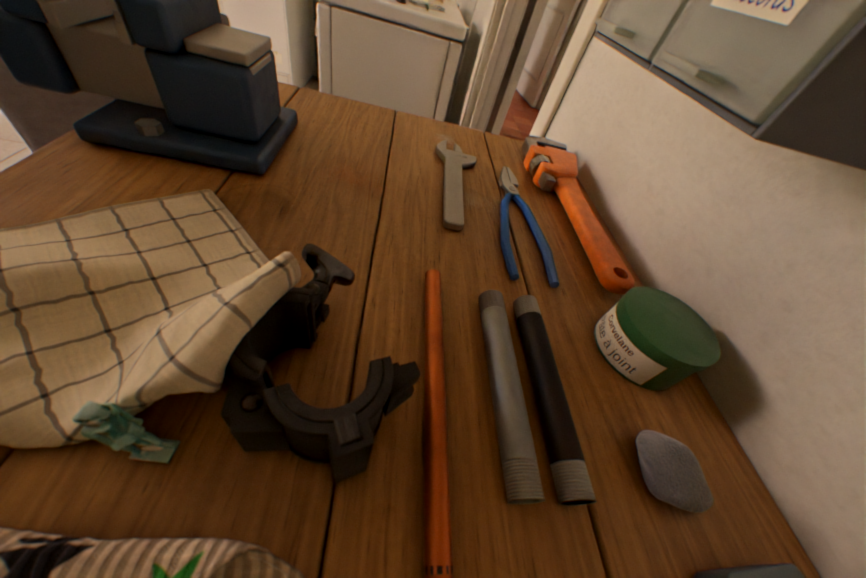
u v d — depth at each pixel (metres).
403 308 0.258
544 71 3.577
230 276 0.236
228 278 0.234
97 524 0.140
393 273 0.280
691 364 0.228
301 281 0.252
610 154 0.445
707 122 0.311
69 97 1.002
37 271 0.192
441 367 0.215
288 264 0.169
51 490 0.144
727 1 0.172
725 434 0.249
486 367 0.239
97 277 0.205
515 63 1.321
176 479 0.156
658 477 0.194
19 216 0.232
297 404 0.143
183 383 0.138
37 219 0.234
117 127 0.296
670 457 0.198
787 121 0.147
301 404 0.144
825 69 0.132
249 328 0.152
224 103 0.296
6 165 1.408
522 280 0.314
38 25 0.261
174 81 0.282
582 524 0.185
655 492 0.197
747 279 0.259
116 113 0.309
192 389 0.140
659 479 0.194
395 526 0.164
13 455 0.149
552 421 0.204
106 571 0.120
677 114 0.346
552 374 0.224
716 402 0.269
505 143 0.535
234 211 0.285
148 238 0.243
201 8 0.287
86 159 0.285
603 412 0.237
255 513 0.155
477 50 1.411
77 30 0.268
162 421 0.171
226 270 0.240
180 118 0.305
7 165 1.409
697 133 0.320
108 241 0.232
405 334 0.242
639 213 0.380
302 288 0.185
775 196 0.248
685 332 0.248
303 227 0.292
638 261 0.371
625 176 0.411
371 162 0.395
